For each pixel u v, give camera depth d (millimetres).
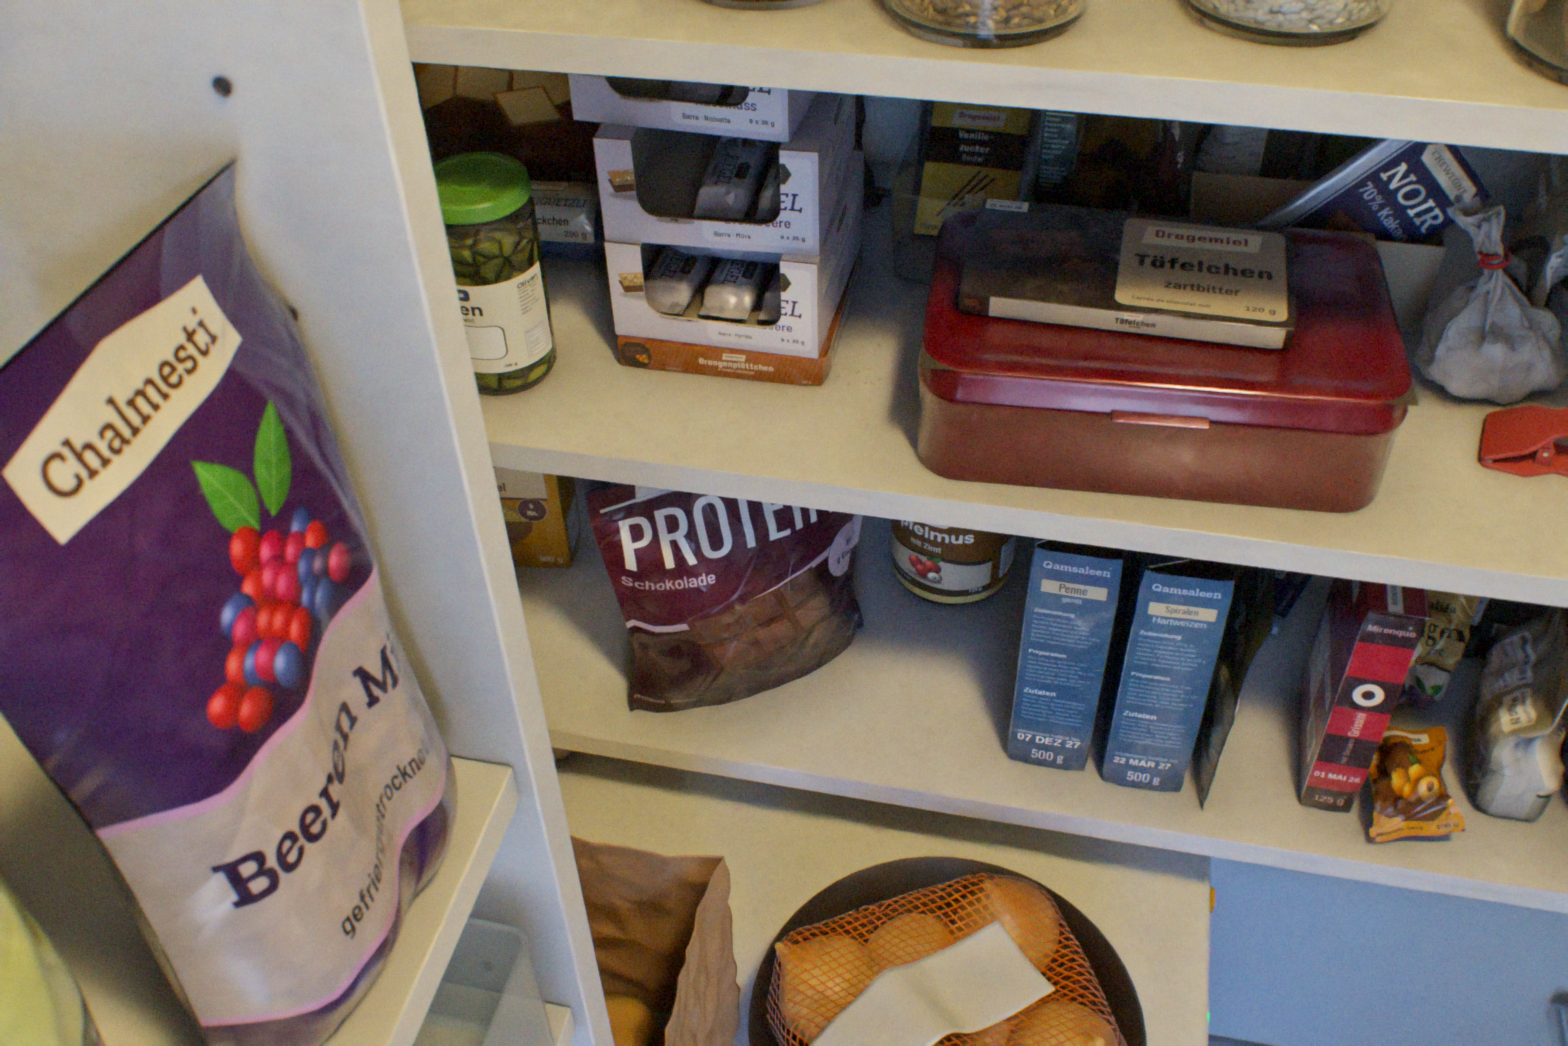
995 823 1044
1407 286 871
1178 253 801
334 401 399
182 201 364
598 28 659
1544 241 860
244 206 360
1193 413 743
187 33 330
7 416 282
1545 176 880
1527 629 931
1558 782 895
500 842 492
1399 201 852
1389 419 730
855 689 1032
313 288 373
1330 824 934
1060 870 1013
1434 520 766
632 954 899
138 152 356
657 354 876
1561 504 772
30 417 289
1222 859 1537
